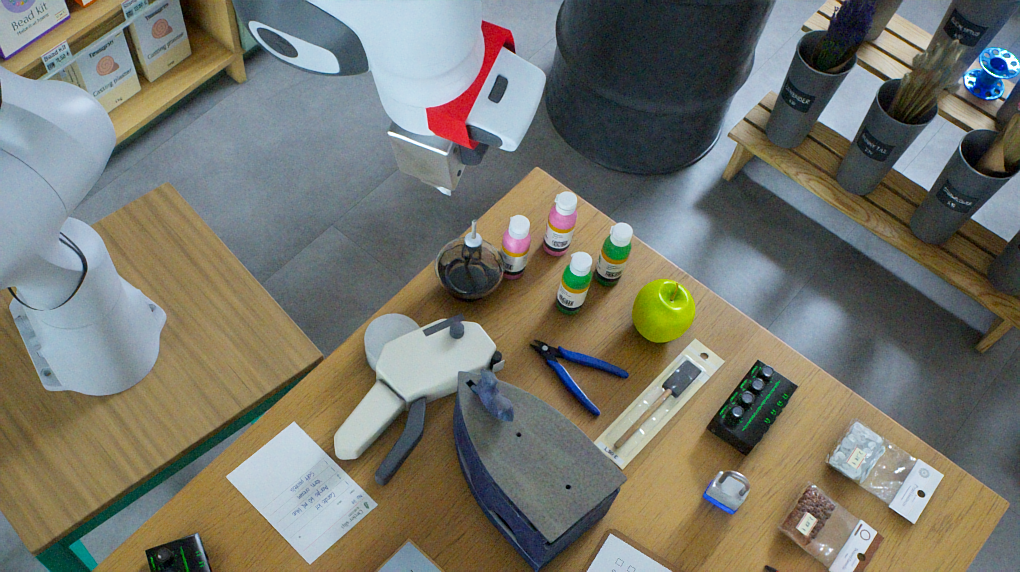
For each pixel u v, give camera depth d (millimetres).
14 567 1866
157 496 1943
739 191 2360
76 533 1218
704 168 2384
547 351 1198
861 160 2108
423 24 613
